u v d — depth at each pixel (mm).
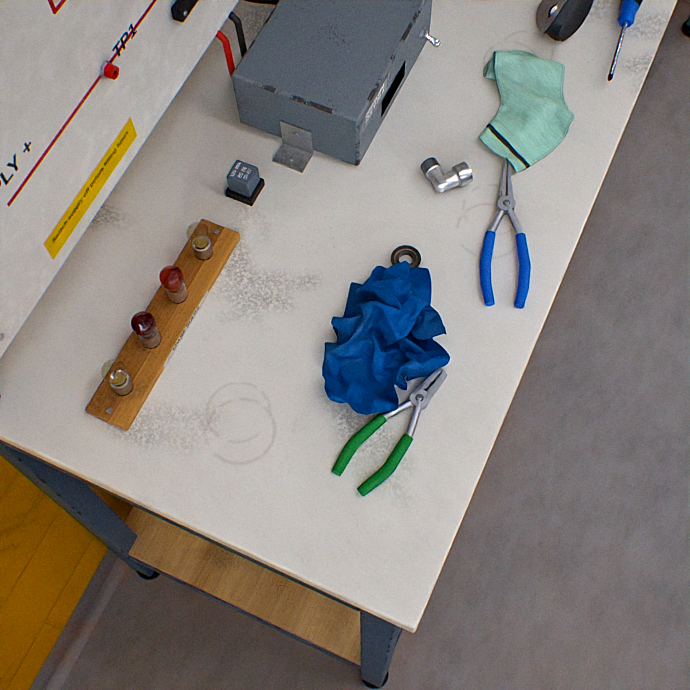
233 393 1002
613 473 1893
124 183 1115
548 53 1191
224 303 1047
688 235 2122
